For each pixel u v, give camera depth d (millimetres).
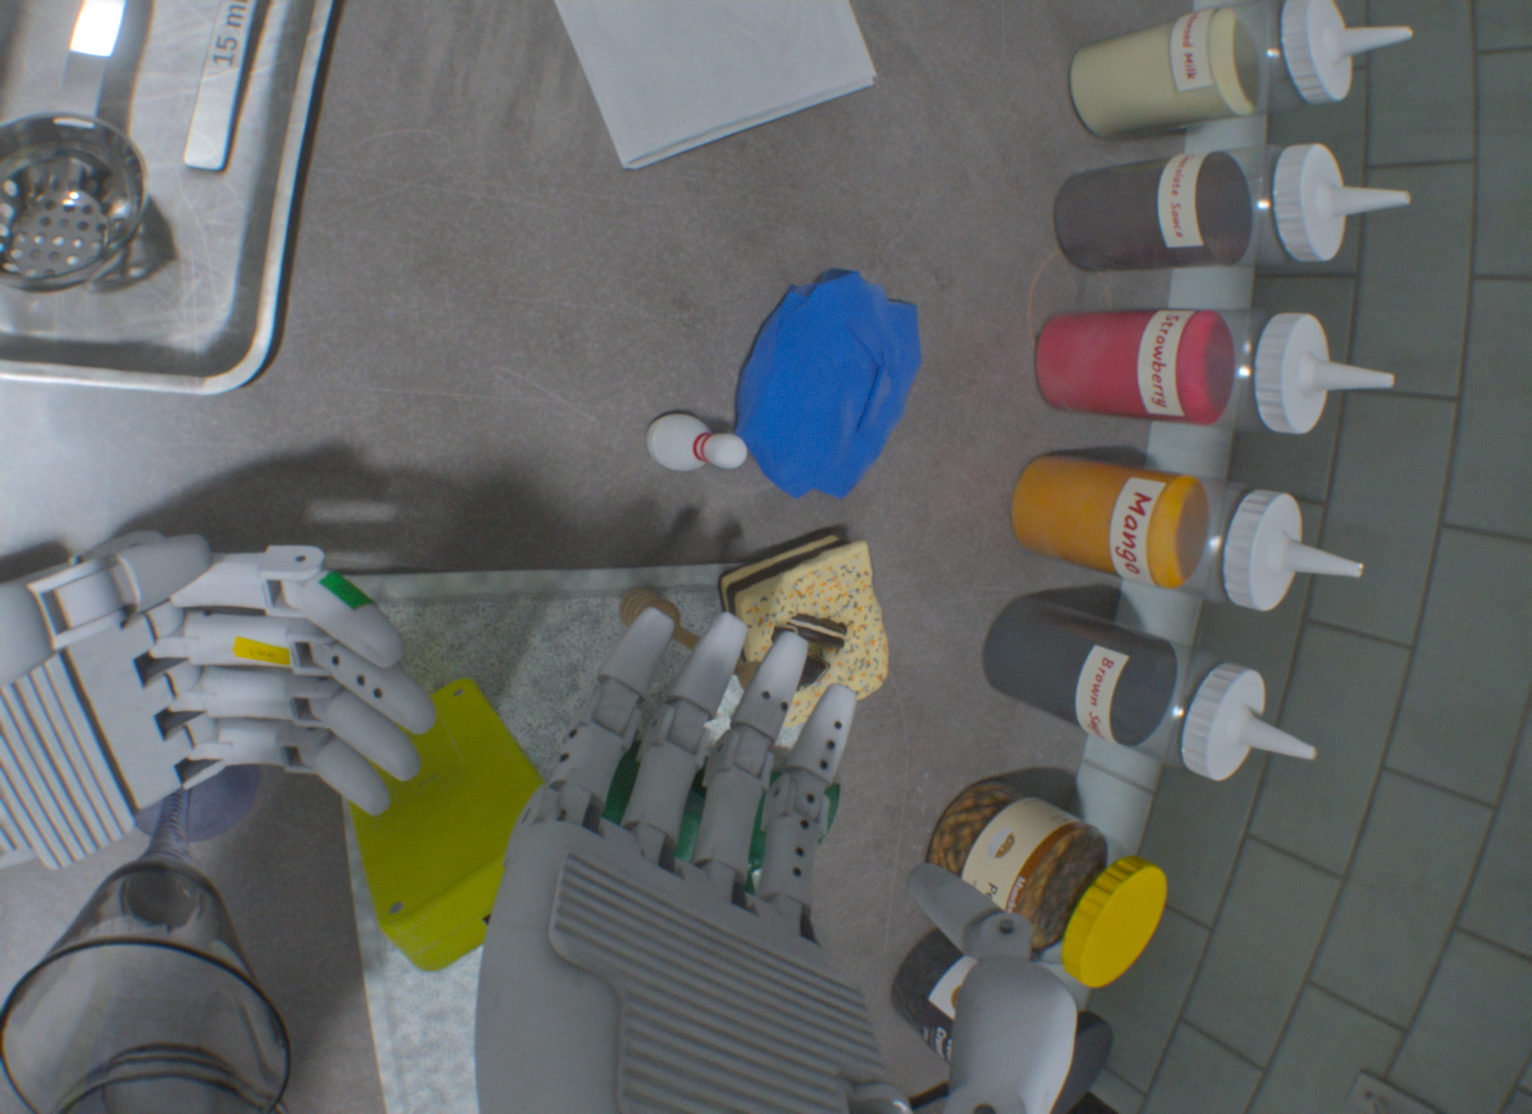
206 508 292
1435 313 412
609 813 369
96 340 258
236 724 220
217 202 272
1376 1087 383
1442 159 401
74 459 262
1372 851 422
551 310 351
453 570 350
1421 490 419
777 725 232
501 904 145
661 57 337
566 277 352
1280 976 458
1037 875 477
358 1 282
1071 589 569
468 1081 389
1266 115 505
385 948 355
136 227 231
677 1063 114
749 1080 120
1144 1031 536
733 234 389
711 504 410
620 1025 117
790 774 235
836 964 519
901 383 423
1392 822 415
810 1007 147
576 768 189
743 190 387
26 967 270
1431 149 407
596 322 363
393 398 324
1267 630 501
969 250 467
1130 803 577
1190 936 519
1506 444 376
